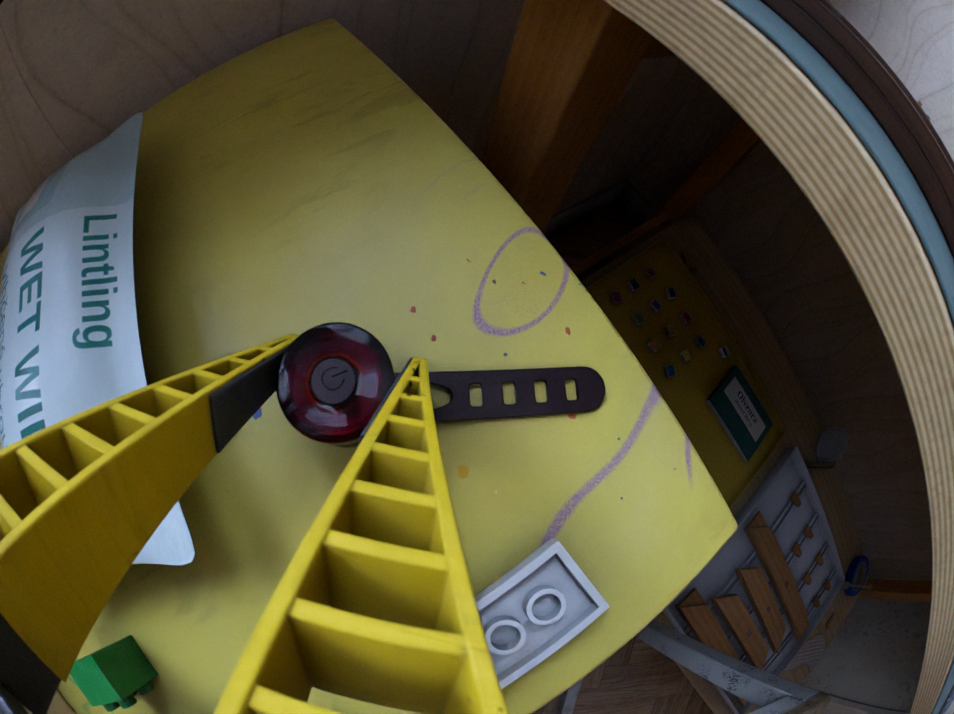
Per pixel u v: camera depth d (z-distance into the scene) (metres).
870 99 0.058
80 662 0.053
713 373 0.668
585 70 0.139
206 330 0.124
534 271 0.149
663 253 0.712
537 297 0.146
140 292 0.121
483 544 0.123
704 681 0.525
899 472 0.538
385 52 0.246
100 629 0.082
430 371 0.134
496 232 0.150
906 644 0.361
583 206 0.881
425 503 0.055
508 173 0.232
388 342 0.134
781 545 0.612
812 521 0.629
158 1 0.091
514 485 0.129
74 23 0.052
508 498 0.128
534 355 0.141
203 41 0.141
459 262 0.145
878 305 0.068
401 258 0.142
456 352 0.137
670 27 0.074
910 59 0.166
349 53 0.167
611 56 0.136
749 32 0.057
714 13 0.060
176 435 0.059
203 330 0.124
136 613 0.091
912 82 0.194
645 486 0.136
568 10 0.119
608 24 0.114
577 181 0.748
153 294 0.122
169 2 0.097
